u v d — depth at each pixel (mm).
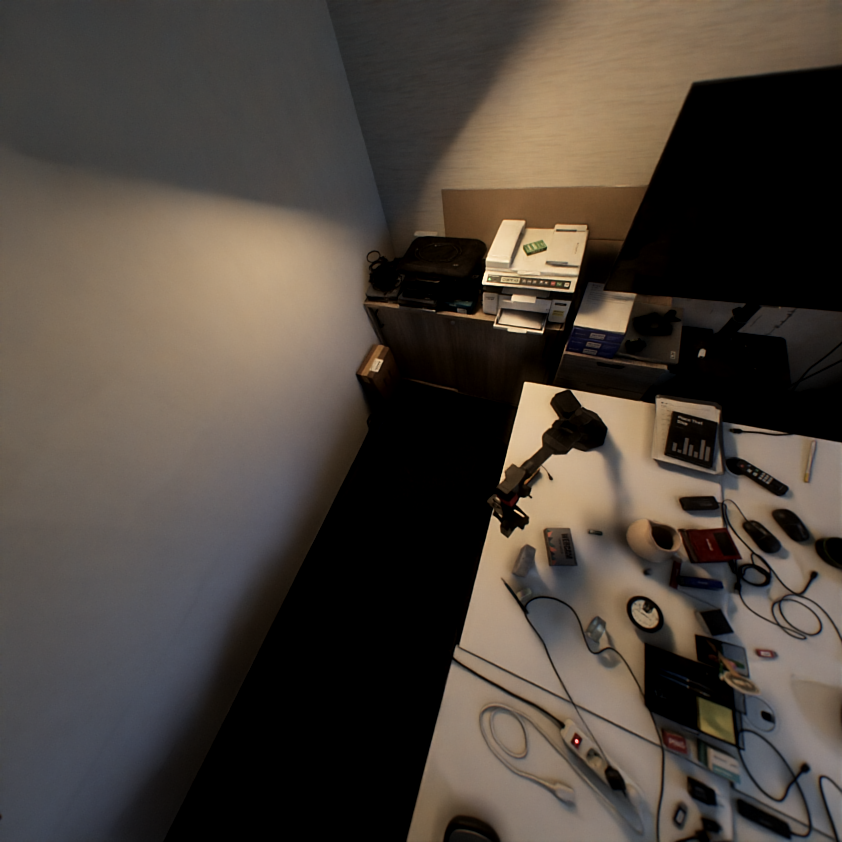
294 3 1075
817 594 969
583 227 1376
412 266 1569
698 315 1636
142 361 929
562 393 1405
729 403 2004
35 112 646
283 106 1131
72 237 737
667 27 949
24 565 804
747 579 1020
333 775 1535
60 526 850
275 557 1742
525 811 872
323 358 1692
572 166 1331
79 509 879
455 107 1309
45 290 719
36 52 629
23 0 601
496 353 1830
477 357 1935
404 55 1229
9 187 640
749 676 836
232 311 1148
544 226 1565
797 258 1000
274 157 1148
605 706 934
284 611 1950
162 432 1030
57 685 937
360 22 1195
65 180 706
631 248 1159
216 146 966
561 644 1024
